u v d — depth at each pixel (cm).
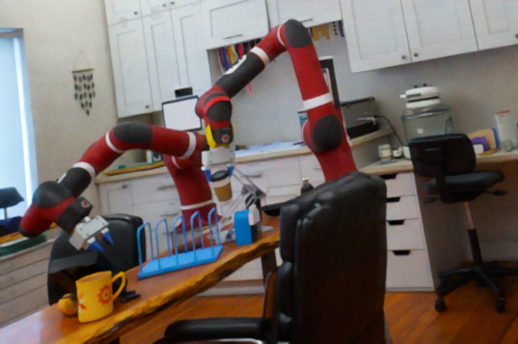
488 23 415.5
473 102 458.2
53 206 218.0
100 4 569.3
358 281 207.4
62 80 523.5
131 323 189.2
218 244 254.1
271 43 262.7
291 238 190.1
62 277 200.2
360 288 208.7
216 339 190.0
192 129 302.3
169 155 273.5
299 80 250.8
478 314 359.9
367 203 213.9
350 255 202.9
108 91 558.1
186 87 307.1
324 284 189.4
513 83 446.0
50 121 508.2
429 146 372.8
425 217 416.2
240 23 502.1
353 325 204.7
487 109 453.6
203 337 190.7
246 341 185.4
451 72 466.1
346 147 270.0
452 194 382.6
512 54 446.9
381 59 447.9
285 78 530.2
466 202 391.2
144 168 509.4
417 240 411.9
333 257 193.4
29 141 496.8
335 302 195.2
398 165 415.2
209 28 514.8
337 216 196.5
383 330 227.2
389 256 420.1
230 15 507.6
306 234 186.1
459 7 423.7
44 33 518.6
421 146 375.6
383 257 225.2
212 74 517.7
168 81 535.3
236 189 470.5
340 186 209.0
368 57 453.4
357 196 209.3
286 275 189.9
